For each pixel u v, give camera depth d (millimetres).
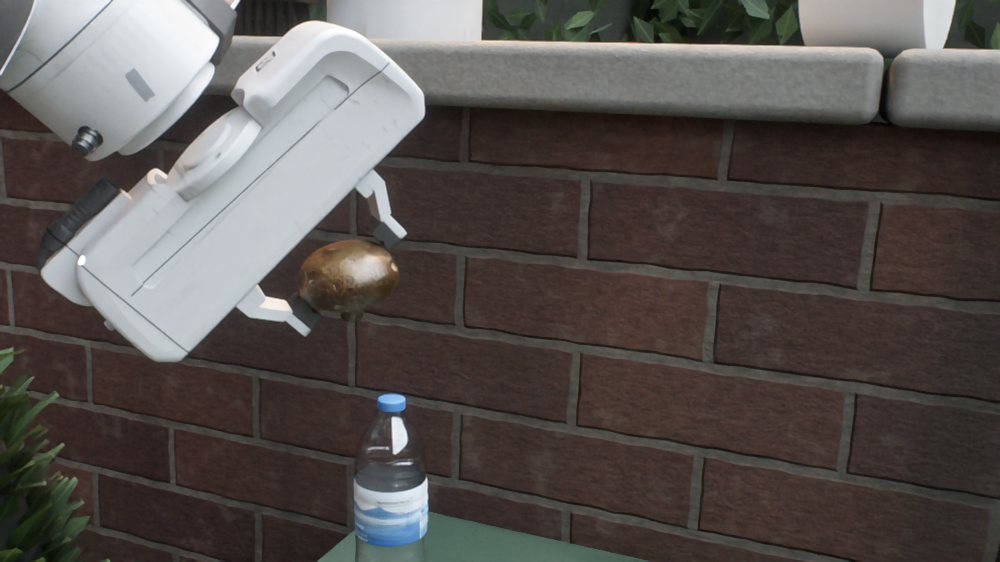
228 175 445
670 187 716
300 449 898
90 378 988
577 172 742
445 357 819
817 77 639
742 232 702
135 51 384
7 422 753
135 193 443
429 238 804
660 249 728
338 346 860
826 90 638
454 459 834
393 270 491
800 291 693
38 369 1016
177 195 435
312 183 463
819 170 673
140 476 986
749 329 713
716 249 711
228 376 916
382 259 488
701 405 738
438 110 779
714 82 666
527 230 768
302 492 907
